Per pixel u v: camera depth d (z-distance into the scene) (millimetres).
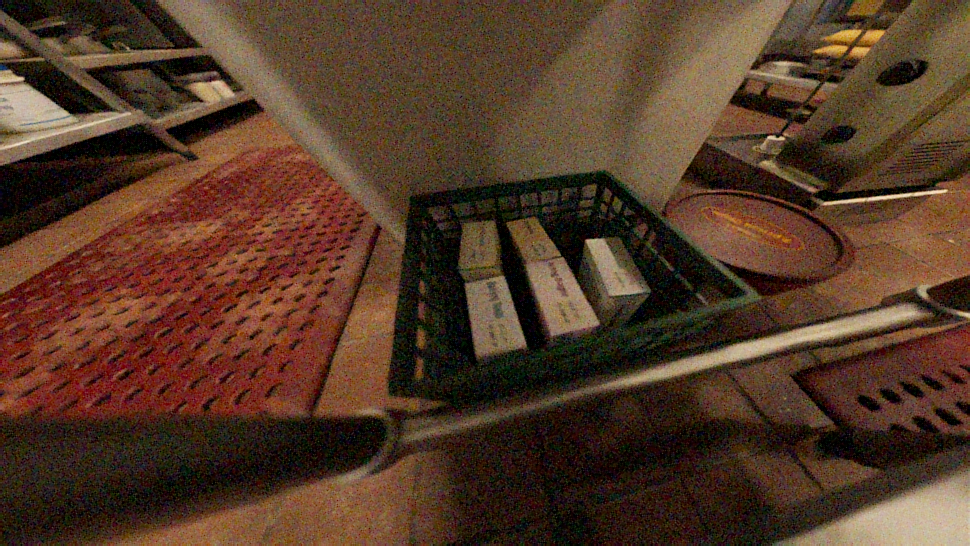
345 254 631
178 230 716
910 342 448
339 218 751
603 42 298
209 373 416
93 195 898
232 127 1503
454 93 308
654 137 434
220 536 290
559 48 293
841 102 545
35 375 417
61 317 502
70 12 1174
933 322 299
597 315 400
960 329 466
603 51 306
